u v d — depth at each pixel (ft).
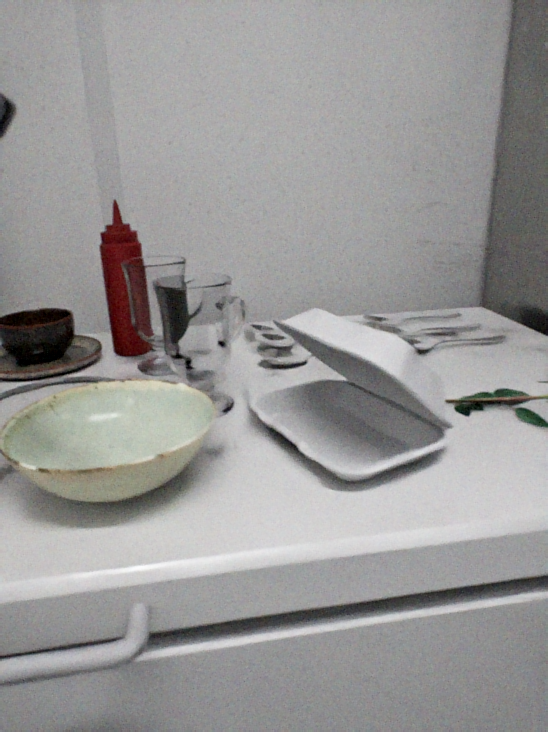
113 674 1.230
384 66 2.975
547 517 1.293
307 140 3.038
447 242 3.373
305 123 3.006
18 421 1.430
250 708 1.337
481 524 1.270
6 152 2.817
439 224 3.326
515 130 2.990
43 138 2.823
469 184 3.273
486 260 3.456
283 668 1.310
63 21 2.670
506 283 3.188
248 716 1.345
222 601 1.195
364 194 3.190
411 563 1.247
